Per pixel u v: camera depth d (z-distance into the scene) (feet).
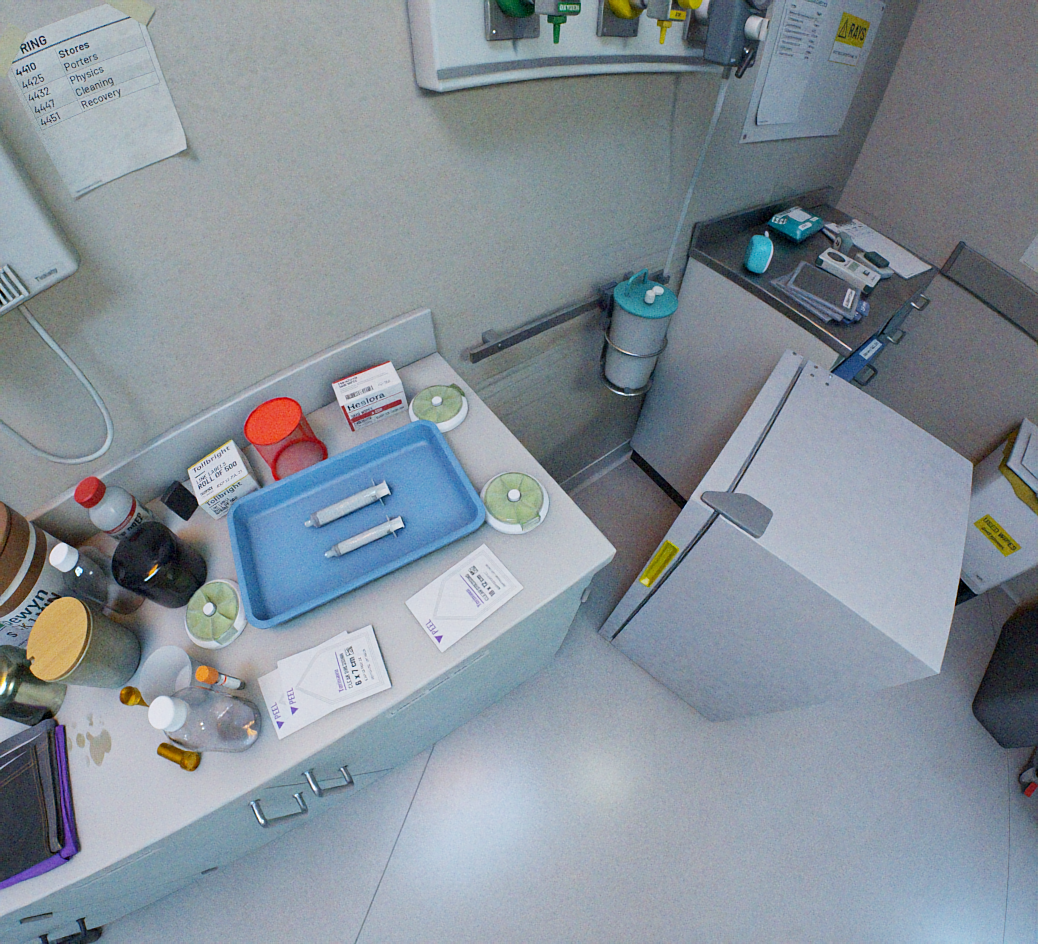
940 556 1.784
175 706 1.007
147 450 1.718
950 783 3.111
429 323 2.253
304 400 2.108
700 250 3.124
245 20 0.953
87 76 0.801
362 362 2.170
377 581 1.678
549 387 3.487
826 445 2.203
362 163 1.527
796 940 2.562
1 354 1.113
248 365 1.849
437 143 1.635
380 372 2.068
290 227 1.545
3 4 0.534
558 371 3.402
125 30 0.781
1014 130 2.367
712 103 2.241
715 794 3.408
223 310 1.605
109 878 1.279
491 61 1.322
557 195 2.187
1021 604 4.079
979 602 4.194
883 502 1.982
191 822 1.151
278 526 1.805
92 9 0.689
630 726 3.823
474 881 3.080
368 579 1.564
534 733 3.822
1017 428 3.576
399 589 1.660
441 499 1.873
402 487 1.910
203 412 1.826
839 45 2.338
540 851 3.221
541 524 1.812
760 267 2.860
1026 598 4.007
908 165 3.396
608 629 4.030
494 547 1.757
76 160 0.933
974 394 3.902
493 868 3.144
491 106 1.630
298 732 1.350
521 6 1.142
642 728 3.805
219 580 1.617
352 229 1.708
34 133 0.806
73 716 1.303
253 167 1.304
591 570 1.705
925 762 3.284
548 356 3.188
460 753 3.725
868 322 2.656
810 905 2.722
